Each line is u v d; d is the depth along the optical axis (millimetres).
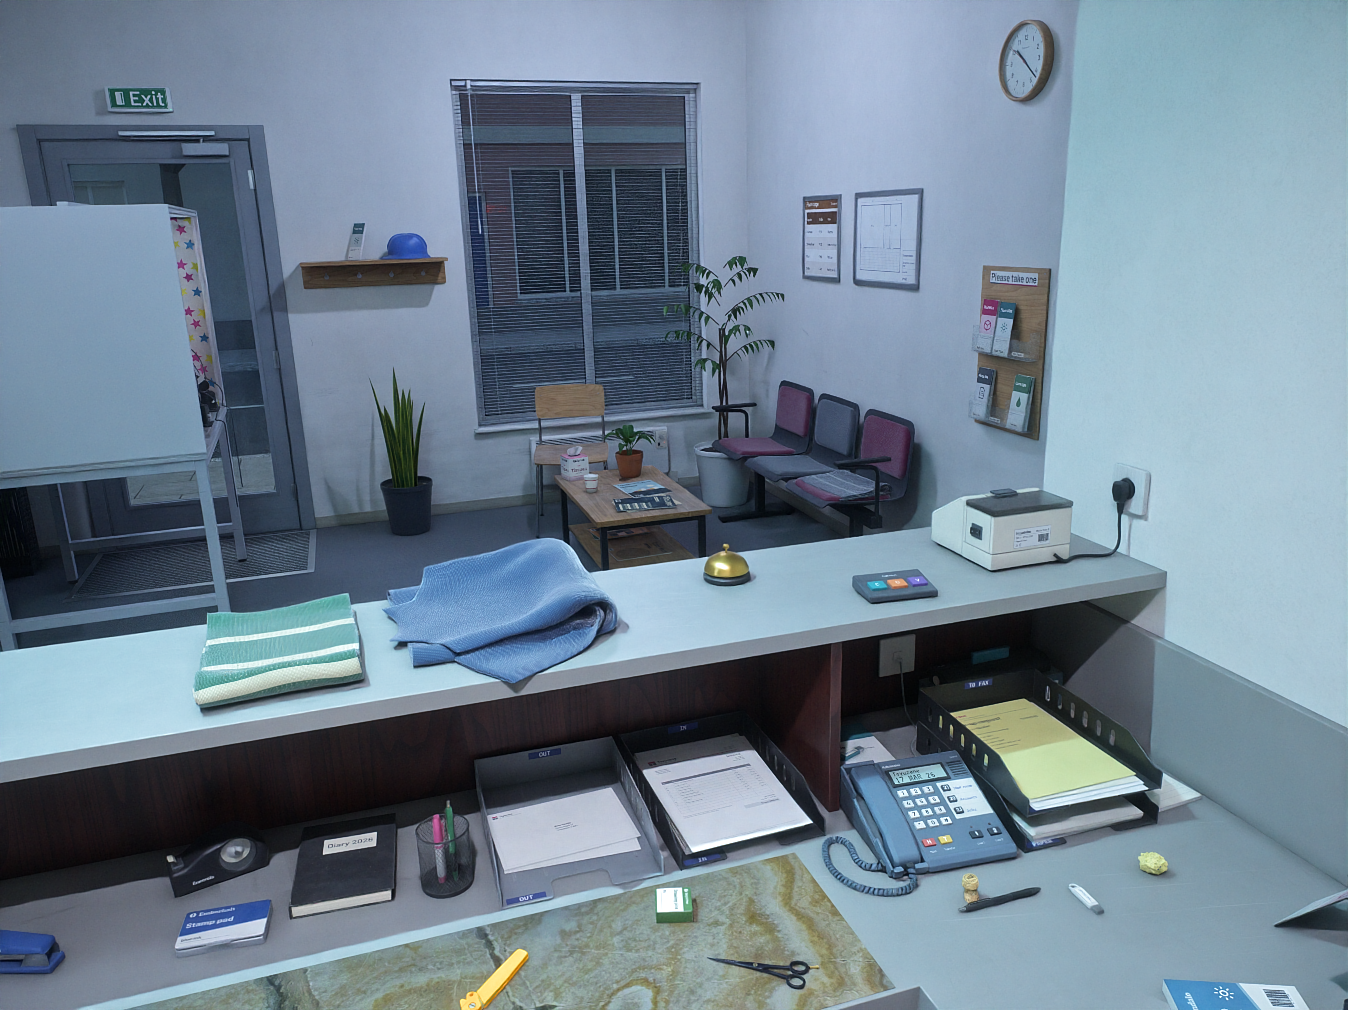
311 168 5588
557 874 1572
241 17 5304
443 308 6000
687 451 6730
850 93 5033
